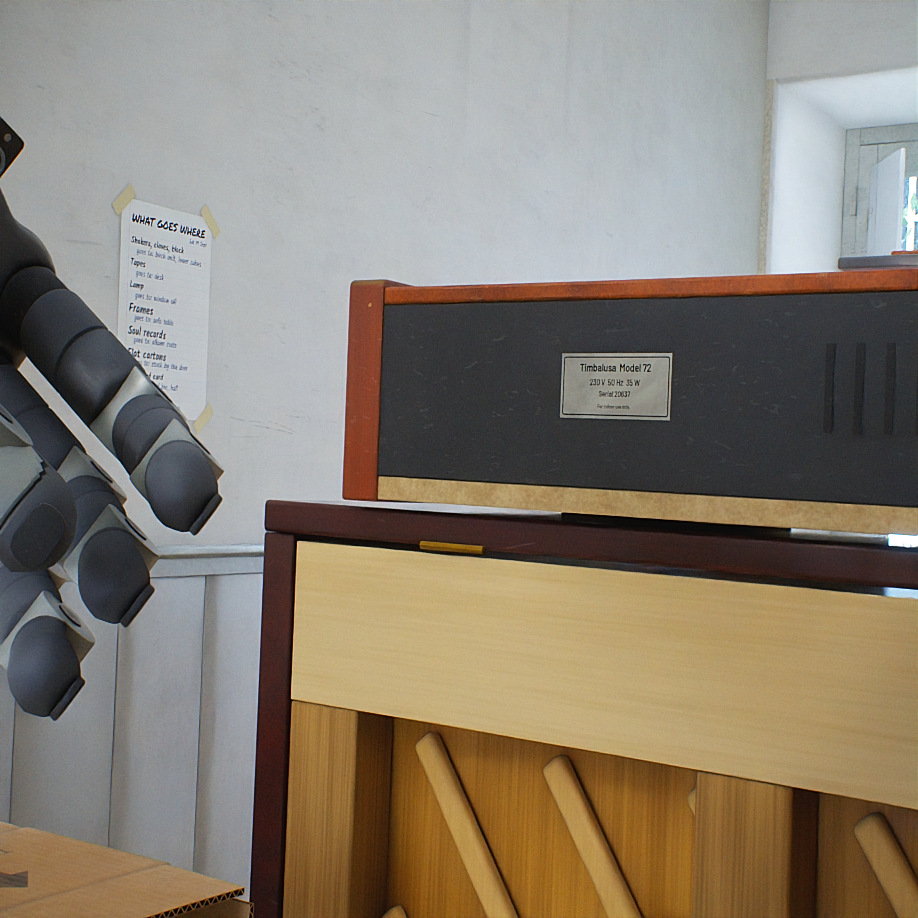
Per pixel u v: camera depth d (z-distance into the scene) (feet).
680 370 3.358
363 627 3.935
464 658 3.751
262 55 8.690
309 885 4.015
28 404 1.641
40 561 1.288
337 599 3.987
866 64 14.689
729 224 14.601
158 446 1.494
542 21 11.411
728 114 14.488
